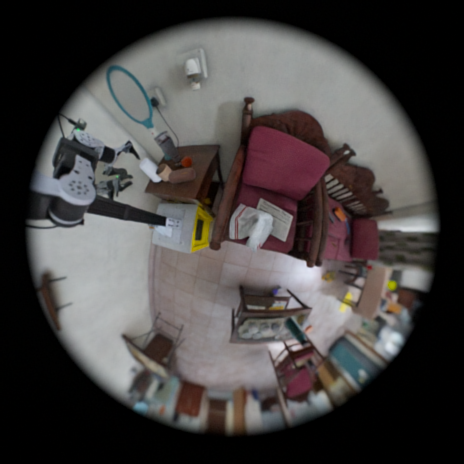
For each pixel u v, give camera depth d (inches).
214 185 32.81
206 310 32.58
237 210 19.65
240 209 19.76
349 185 10.79
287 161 12.35
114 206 5.15
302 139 8.99
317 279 33.62
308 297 32.28
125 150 4.26
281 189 18.05
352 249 16.66
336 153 7.27
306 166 11.44
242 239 19.39
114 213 5.39
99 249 9.40
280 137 9.27
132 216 8.06
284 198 20.43
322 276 33.68
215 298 33.66
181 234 18.97
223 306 33.03
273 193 20.68
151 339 20.02
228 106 7.84
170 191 15.09
